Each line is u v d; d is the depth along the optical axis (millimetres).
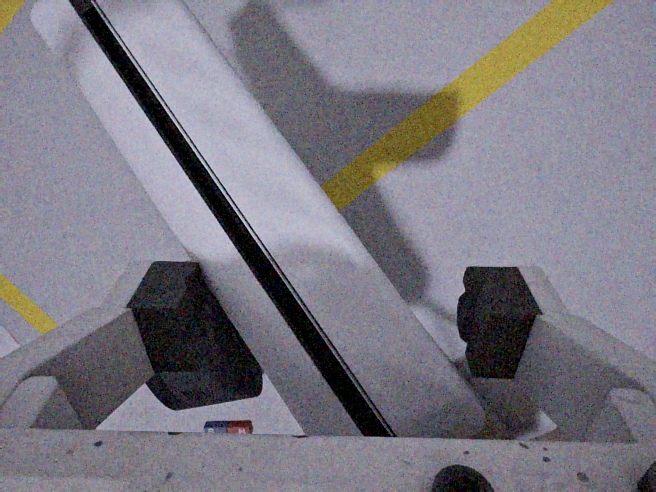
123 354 83
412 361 80
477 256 430
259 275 88
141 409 567
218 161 89
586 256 416
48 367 70
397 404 80
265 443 50
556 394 80
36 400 63
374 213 428
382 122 395
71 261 496
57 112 433
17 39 411
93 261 492
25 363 69
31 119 439
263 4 373
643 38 346
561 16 347
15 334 548
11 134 448
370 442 50
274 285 92
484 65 367
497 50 362
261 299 87
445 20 359
